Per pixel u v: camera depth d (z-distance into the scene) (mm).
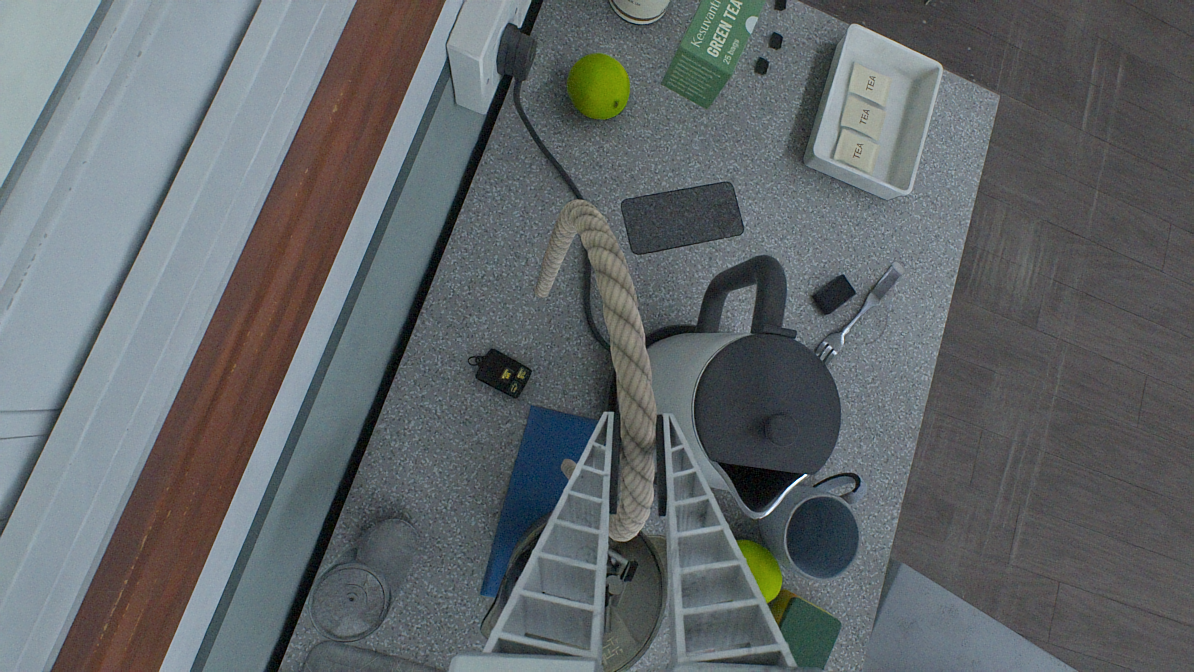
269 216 249
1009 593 1697
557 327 619
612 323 158
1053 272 1843
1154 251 1926
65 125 168
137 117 188
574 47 656
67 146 171
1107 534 1779
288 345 283
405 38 300
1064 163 1896
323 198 267
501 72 469
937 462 1698
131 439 220
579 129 647
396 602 563
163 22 184
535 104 641
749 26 615
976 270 1792
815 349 671
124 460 221
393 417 580
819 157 659
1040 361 1800
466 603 574
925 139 729
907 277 704
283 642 585
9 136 159
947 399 1726
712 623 115
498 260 615
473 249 612
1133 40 2005
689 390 429
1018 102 1888
